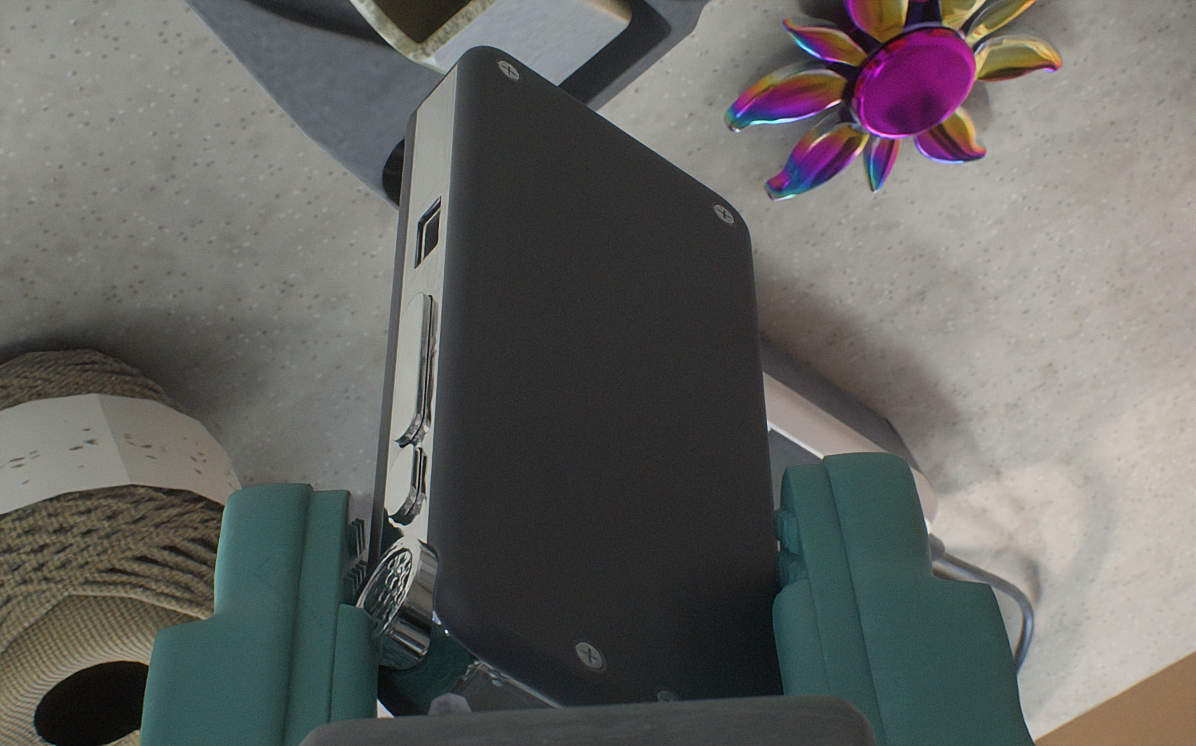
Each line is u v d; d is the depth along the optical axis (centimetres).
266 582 23.8
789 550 24.5
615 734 16.1
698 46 55.8
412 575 23.3
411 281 27.7
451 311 26.4
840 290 62.7
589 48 43.7
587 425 26.3
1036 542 72.7
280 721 22.0
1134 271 66.2
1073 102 61.2
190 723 22.0
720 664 25.0
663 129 57.1
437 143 29.3
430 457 24.8
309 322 57.2
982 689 22.0
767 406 59.8
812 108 56.7
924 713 21.7
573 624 23.9
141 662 57.4
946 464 68.8
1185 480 73.3
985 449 69.0
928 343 65.2
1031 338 66.6
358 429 60.0
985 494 70.4
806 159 57.7
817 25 55.3
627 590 24.8
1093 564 74.5
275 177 54.0
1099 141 62.4
